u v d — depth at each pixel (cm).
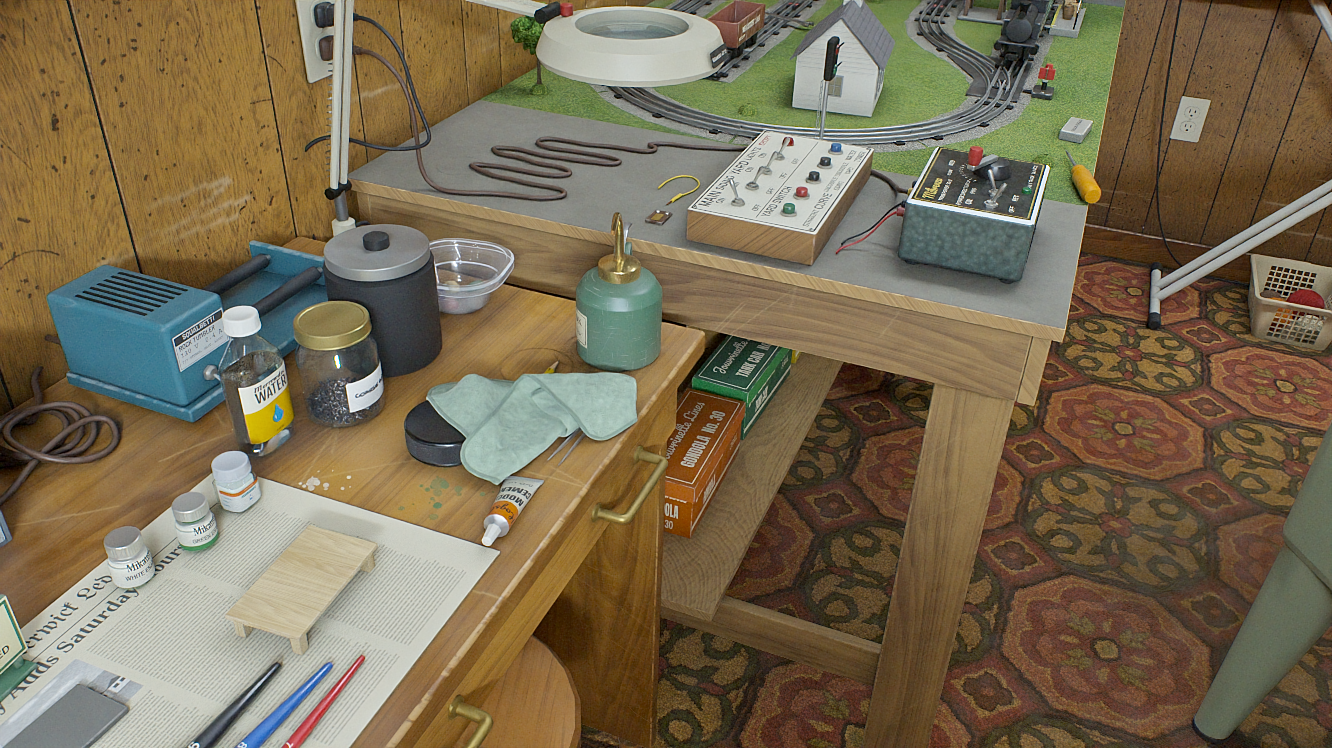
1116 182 291.7
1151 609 184.9
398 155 140.2
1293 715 166.3
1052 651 176.1
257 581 76.0
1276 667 148.7
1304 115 265.9
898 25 202.3
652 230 123.2
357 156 138.2
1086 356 255.4
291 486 88.8
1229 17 261.7
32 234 96.7
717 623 158.1
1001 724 163.2
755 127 150.1
